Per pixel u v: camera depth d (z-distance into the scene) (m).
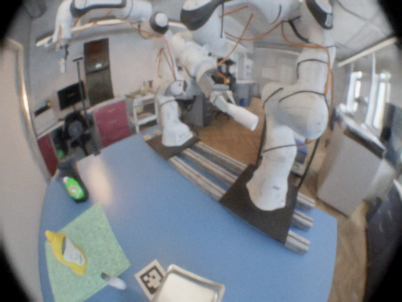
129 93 2.115
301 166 1.460
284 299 0.164
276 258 0.287
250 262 0.298
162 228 0.411
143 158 0.771
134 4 0.336
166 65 0.600
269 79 5.811
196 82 0.325
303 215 0.357
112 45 1.671
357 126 0.706
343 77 2.779
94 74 1.346
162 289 0.198
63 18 0.135
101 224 0.371
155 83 0.690
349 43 1.371
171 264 0.305
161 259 0.315
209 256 0.330
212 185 0.538
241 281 0.252
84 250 0.255
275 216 0.379
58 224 0.282
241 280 0.254
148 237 0.374
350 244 0.462
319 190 1.159
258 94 6.688
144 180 0.613
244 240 0.366
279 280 0.222
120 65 1.965
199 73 0.299
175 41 0.325
